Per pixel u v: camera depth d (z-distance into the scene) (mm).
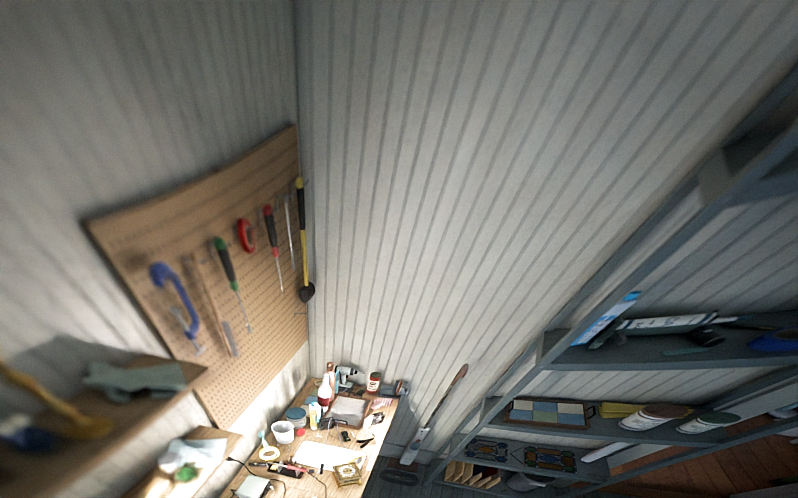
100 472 714
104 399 602
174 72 707
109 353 648
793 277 1143
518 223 1104
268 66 933
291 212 1120
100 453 505
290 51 1003
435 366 1582
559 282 1194
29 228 526
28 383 442
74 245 572
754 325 1142
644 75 929
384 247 1228
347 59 1003
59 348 573
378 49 981
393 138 1053
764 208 1044
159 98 683
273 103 969
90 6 592
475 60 953
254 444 1462
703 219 843
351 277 1339
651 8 889
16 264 516
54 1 557
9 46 517
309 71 1035
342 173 1129
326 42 1001
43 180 538
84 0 586
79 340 596
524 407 1515
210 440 931
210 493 1226
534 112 975
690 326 1149
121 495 794
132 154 643
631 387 1469
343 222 1212
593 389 1505
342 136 1081
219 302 878
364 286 1351
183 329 753
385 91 1011
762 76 923
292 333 1393
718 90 934
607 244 1110
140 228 645
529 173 1035
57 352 572
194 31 740
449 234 1155
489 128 1002
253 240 892
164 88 691
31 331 538
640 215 1062
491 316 1319
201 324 834
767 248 1098
